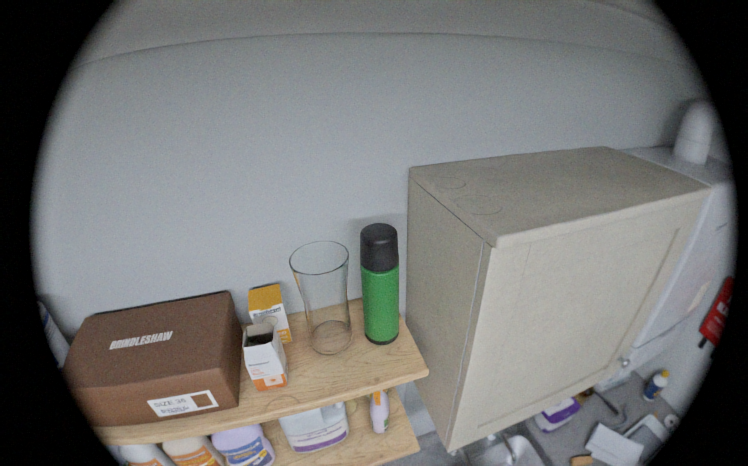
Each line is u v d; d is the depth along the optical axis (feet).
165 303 2.048
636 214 1.570
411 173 2.112
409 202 2.245
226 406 1.697
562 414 3.919
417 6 1.631
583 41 2.071
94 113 1.407
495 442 3.998
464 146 2.216
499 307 1.598
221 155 1.738
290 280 2.286
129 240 1.774
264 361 1.709
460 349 1.838
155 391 1.472
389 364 2.000
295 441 2.357
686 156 2.443
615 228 1.626
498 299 1.562
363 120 1.904
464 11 1.722
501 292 1.542
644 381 4.567
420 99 1.953
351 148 1.964
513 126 2.265
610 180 1.873
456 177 1.935
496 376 2.017
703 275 2.638
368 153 2.015
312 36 1.599
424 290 2.260
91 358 1.518
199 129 1.635
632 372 4.756
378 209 2.237
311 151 1.894
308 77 1.693
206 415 1.669
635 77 2.416
